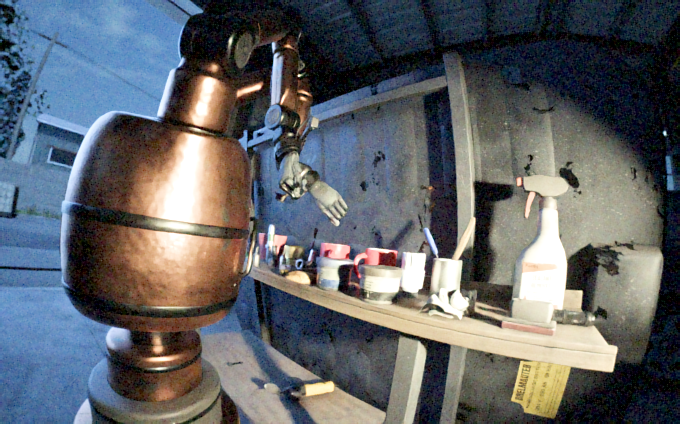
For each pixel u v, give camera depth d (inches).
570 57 16.31
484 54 21.80
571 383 16.44
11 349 28.09
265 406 26.46
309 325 41.74
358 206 33.60
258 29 17.52
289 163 22.39
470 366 23.74
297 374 36.33
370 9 147.89
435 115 26.02
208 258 15.14
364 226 33.09
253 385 30.82
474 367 23.43
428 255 27.37
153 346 15.14
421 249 27.93
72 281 10.54
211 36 13.39
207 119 14.76
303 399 29.50
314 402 29.11
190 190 14.20
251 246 19.36
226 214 16.52
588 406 14.92
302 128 27.58
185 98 13.61
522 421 19.09
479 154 23.22
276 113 23.36
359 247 33.62
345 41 180.67
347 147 34.20
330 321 38.18
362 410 28.15
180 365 15.24
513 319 11.83
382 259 23.97
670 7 73.14
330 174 36.68
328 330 38.62
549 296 13.96
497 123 21.76
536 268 14.85
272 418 24.32
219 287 16.11
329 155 36.66
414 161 28.00
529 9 128.28
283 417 24.89
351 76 215.61
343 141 34.61
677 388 29.79
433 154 26.52
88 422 11.41
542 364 18.63
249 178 19.98
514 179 21.05
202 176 14.76
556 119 18.01
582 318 10.73
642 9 85.36
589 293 15.36
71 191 11.13
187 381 15.67
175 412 12.94
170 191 13.35
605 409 13.78
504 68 20.61
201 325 15.26
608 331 13.47
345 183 34.70
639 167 13.47
